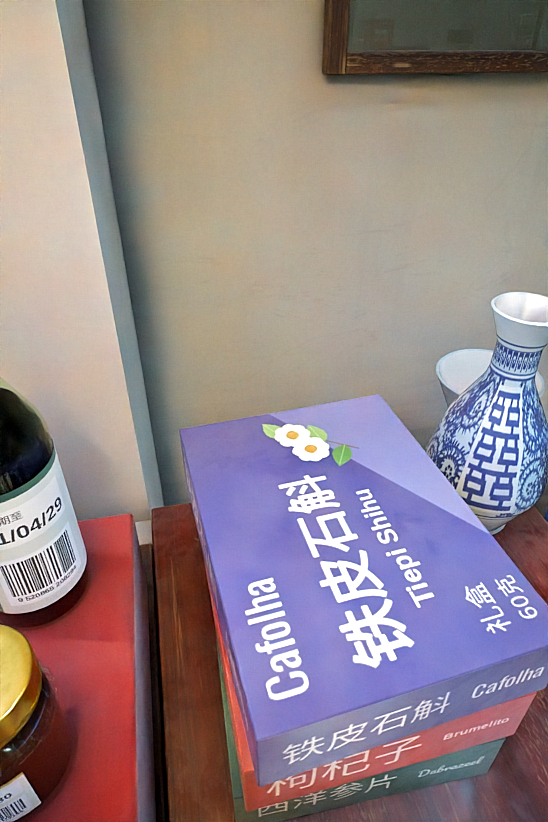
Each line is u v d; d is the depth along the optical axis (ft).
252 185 2.455
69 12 1.451
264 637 1.042
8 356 1.616
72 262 1.505
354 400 1.685
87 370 1.700
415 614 1.084
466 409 1.751
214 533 1.250
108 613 1.351
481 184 2.699
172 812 1.289
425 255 2.852
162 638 1.649
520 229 2.892
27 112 1.286
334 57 2.169
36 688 0.933
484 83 2.431
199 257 2.587
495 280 3.039
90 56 1.998
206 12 2.059
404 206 2.674
